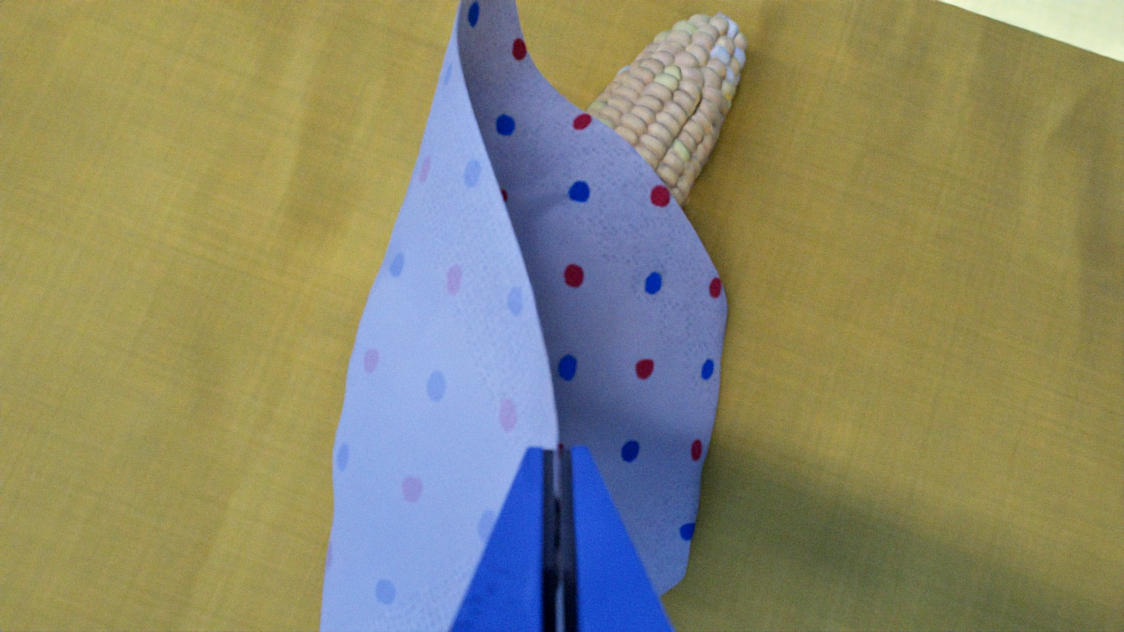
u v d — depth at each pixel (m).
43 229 0.266
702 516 0.261
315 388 0.262
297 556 0.253
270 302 0.266
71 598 0.249
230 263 0.267
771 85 0.286
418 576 0.186
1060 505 0.266
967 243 0.280
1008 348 0.274
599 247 0.226
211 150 0.273
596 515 0.122
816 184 0.281
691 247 0.238
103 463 0.255
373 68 0.281
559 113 0.245
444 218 0.192
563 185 0.231
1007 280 0.278
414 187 0.207
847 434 0.267
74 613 0.248
